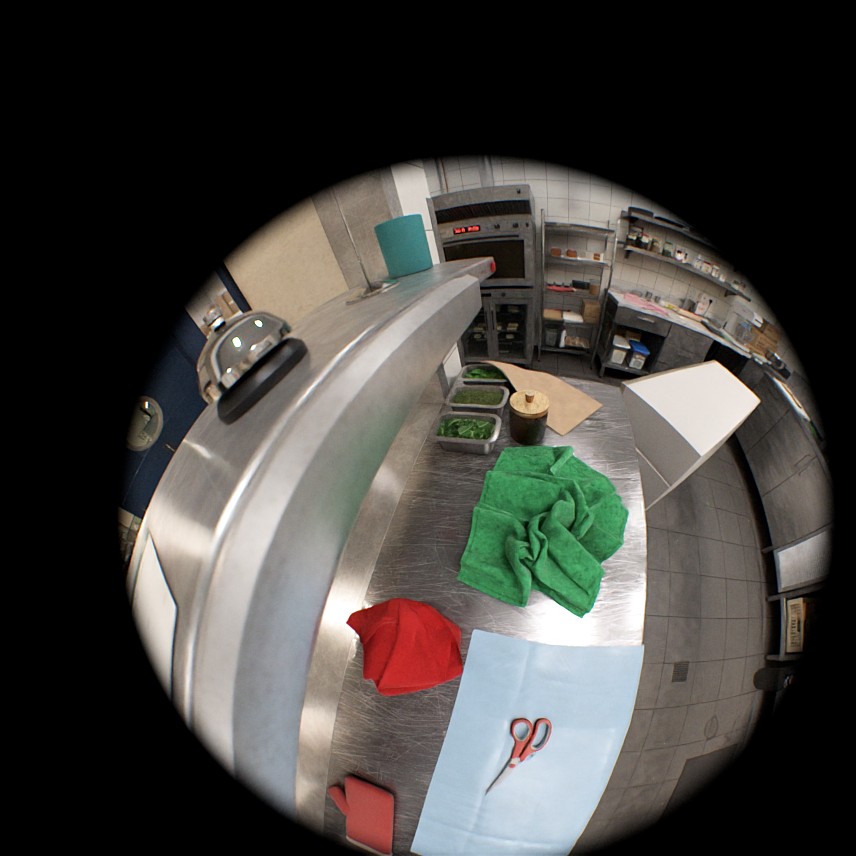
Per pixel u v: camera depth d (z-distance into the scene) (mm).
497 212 731
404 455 591
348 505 88
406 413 124
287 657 57
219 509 54
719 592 990
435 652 369
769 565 924
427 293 138
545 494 446
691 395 765
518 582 394
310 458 64
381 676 347
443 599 421
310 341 124
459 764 271
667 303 1162
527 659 353
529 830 172
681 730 669
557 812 190
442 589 429
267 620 51
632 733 761
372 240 226
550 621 378
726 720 569
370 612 402
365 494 108
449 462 558
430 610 408
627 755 696
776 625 708
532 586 406
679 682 827
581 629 362
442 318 125
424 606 414
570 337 2150
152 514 87
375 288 165
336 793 213
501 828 182
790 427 639
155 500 99
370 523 514
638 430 885
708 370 871
